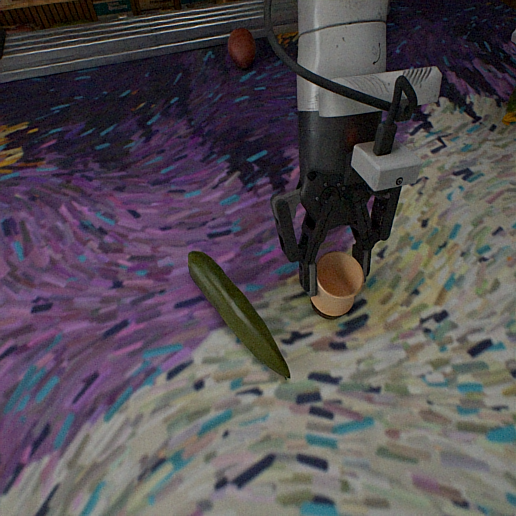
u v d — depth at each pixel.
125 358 0.334
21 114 0.549
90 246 0.407
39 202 0.445
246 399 0.315
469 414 0.311
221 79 0.617
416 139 0.532
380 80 0.194
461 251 0.413
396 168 0.200
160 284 0.380
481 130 0.548
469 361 0.338
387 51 0.687
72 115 0.550
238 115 0.557
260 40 0.704
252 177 0.477
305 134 0.260
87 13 1.509
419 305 0.372
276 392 0.319
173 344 0.343
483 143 0.529
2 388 0.317
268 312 0.364
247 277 0.387
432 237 0.424
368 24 0.214
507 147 0.525
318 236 0.294
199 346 0.342
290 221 0.286
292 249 0.298
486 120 0.563
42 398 0.312
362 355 0.340
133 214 0.436
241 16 0.672
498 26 0.759
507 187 0.476
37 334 0.346
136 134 0.526
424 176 0.485
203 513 0.268
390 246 0.415
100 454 0.289
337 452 0.292
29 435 0.296
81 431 0.298
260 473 0.283
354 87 0.191
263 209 0.444
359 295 0.377
